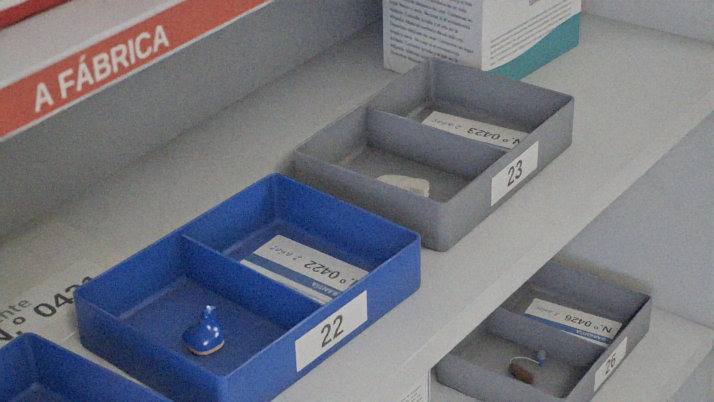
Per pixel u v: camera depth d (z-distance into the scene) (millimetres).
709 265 1144
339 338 730
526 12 987
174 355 682
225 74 985
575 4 1035
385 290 752
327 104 992
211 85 976
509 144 917
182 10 500
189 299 781
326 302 767
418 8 988
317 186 857
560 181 882
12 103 446
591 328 1167
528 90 926
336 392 706
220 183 899
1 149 832
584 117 957
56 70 458
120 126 911
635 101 974
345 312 727
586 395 1077
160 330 756
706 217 1125
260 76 1019
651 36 1068
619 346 1111
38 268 817
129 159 928
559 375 1119
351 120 906
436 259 810
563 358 1132
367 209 837
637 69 1019
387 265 745
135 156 932
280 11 1015
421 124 890
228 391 668
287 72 1041
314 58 1061
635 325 1131
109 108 898
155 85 927
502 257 809
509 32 979
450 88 970
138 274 768
